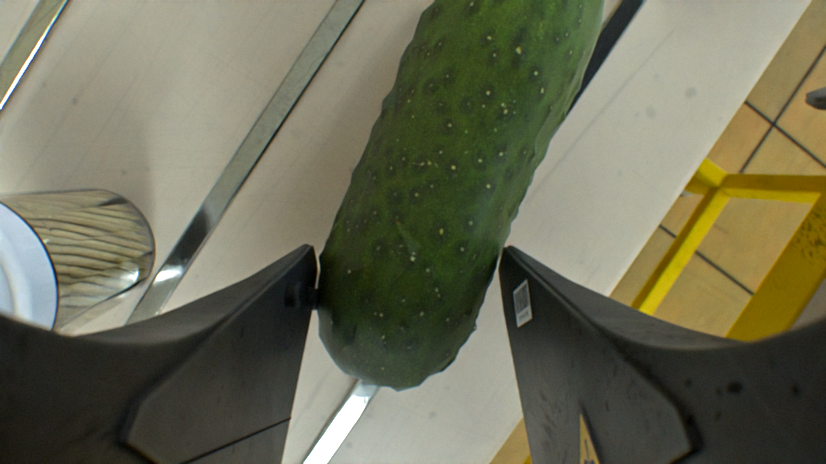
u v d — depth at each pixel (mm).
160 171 164
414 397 177
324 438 174
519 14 122
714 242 1065
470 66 123
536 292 108
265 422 103
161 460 61
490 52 122
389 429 178
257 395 97
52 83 159
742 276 1077
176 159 164
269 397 105
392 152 129
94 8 157
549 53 125
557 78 130
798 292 200
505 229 142
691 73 172
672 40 171
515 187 135
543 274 110
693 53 172
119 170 163
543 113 130
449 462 181
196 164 164
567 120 171
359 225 130
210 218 164
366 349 129
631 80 171
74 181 162
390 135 132
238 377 87
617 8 166
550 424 102
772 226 1070
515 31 122
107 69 160
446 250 125
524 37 122
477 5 125
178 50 160
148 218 165
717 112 174
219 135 164
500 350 178
